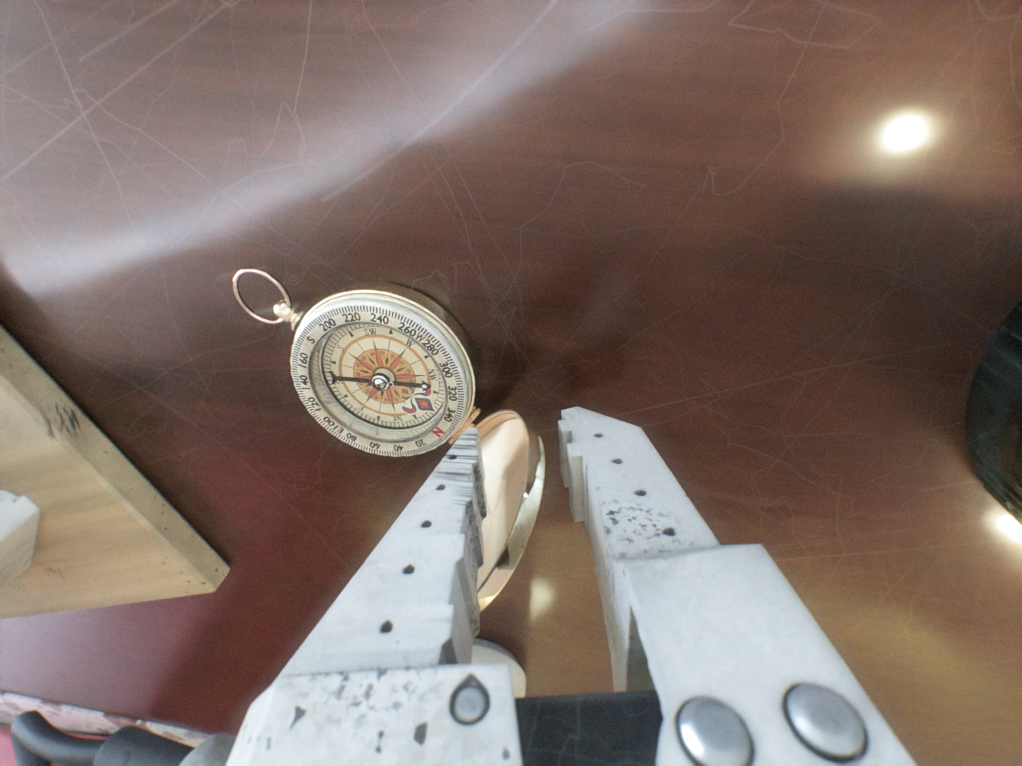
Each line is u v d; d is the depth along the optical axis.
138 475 0.171
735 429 0.127
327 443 0.152
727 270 0.106
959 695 0.171
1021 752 0.183
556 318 0.118
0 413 0.149
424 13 0.090
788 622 0.050
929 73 0.083
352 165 0.106
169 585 0.189
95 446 0.161
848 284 0.103
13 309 0.143
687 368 0.120
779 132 0.091
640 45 0.087
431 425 0.129
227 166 0.110
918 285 0.101
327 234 0.115
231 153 0.109
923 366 0.110
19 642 0.272
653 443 0.133
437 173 0.104
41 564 0.195
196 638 0.237
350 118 0.101
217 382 0.146
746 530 0.145
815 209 0.097
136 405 0.156
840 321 0.108
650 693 0.053
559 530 0.157
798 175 0.094
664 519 0.077
